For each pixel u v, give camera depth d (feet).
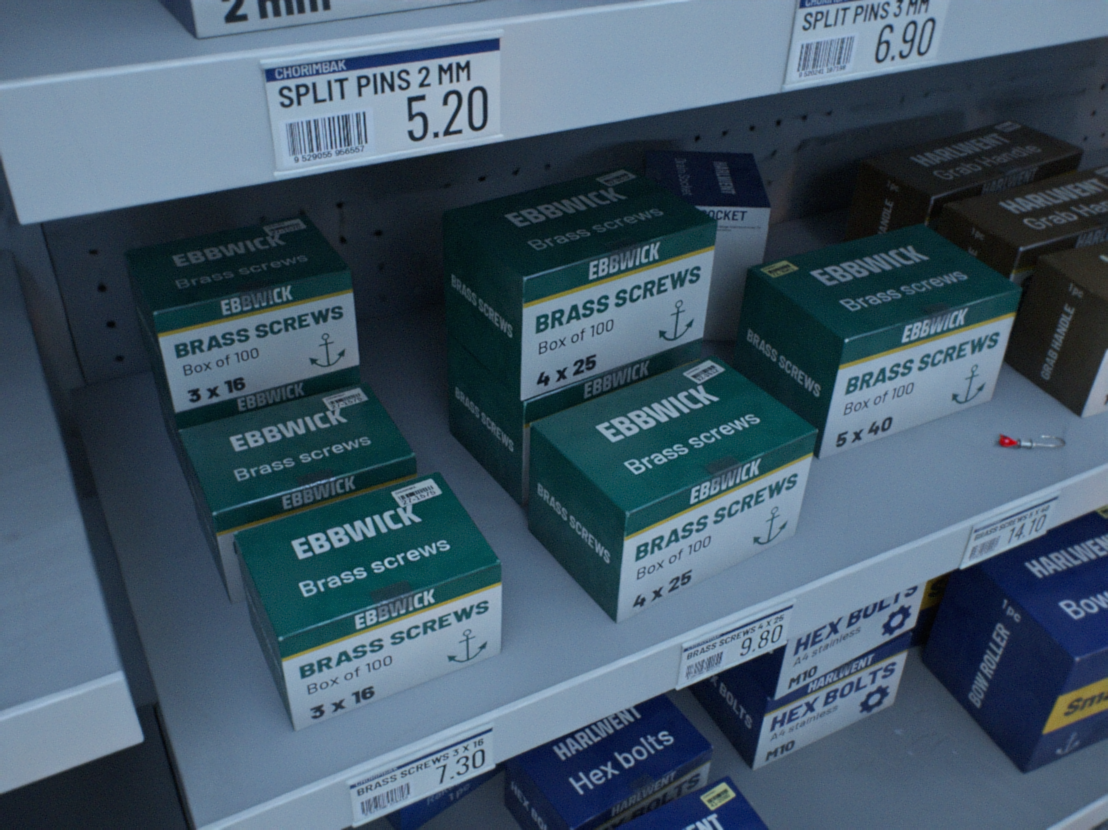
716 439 1.733
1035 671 2.558
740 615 1.730
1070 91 3.173
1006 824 2.558
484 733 1.557
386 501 1.644
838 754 2.703
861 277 2.093
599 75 1.054
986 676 2.720
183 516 1.892
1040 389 2.290
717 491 1.688
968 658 2.769
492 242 1.752
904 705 2.832
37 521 1.395
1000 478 2.045
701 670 1.749
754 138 2.694
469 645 1.615
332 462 1.715
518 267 1.692
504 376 1.820
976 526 1.926
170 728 1.536
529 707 1.585
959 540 1.939
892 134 2.919
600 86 1.061
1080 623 2.517
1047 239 2.295
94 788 2.563
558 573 1.807
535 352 1.758
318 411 1.823
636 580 1.687
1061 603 2.565
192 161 0.911
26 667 1.204
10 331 1.754
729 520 1.748
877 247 2.197
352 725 1.549
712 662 1.752
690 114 2.559
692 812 2.295
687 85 1.110
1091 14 1.342
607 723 2.474
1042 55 3.030
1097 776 2.674
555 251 1.737
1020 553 2.695
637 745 2.429
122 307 2.152
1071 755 2.722
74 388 2.199
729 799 2.322
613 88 1.069
